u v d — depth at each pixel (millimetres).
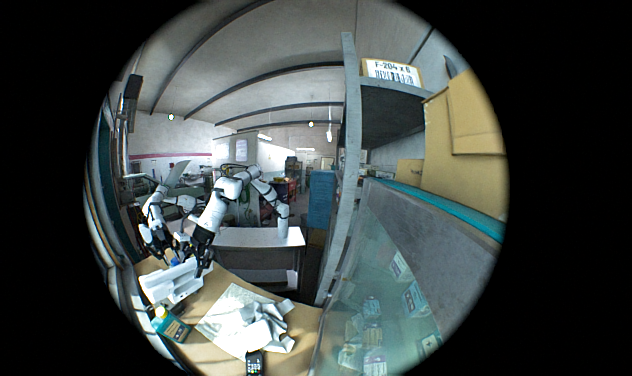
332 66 1736
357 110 216
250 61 1708
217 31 627
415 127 356
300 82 2691
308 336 233
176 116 3372
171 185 2198
